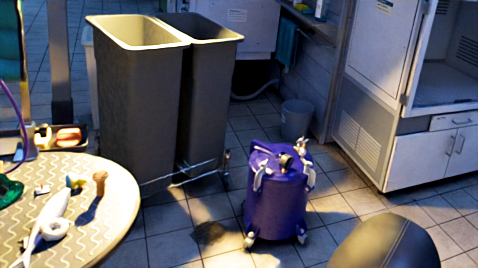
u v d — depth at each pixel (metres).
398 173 2.242
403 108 2.086
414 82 2.036
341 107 2.634
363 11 2.385
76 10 4.710
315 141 2.792
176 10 3.386
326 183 2.354
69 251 0.931
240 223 1.933
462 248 2.033
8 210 1.013
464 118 2.374
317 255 1.827
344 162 2.602
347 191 2.316
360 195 2.302
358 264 1.127
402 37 2.071
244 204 2.006
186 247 1.744
